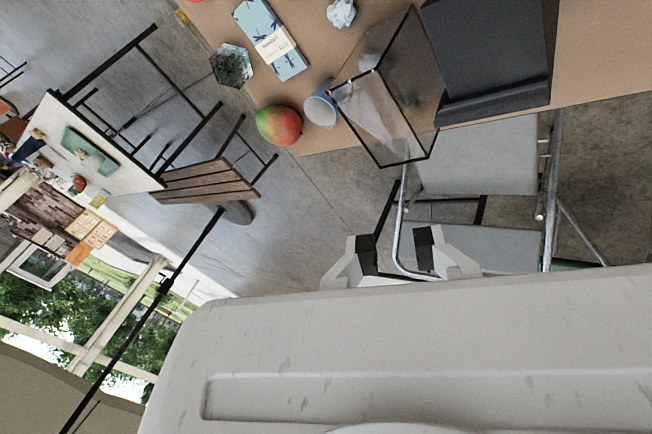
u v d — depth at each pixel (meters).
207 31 0.682
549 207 0.867
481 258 0.939
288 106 0.762
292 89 0.713
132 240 8.217
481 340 0.103
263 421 0.104
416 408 0.095
